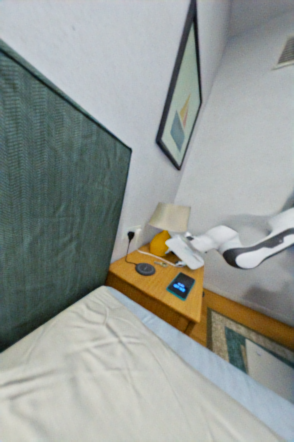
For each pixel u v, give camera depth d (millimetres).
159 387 130
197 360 222
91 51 229
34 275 213
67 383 120
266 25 711
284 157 740
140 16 282
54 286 256
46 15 173
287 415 176
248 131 806
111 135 254
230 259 392
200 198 1002
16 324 218
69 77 217
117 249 568
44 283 234
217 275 1010
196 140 965
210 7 505
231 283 965
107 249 381
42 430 95
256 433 116
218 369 214
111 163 275
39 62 183
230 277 964
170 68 431
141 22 289
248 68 770
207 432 108
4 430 93
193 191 1023
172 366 154
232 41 792
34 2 161
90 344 157
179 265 607
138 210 605
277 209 783
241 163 844
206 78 732
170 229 570
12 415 100
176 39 405
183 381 143
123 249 618
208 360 226
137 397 120
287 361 600
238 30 761
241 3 662
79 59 219
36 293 228
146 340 179
